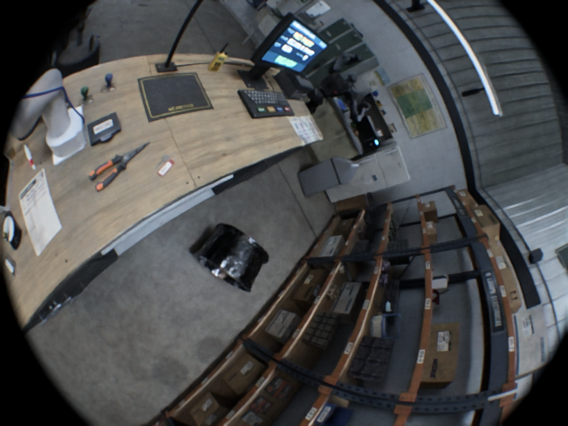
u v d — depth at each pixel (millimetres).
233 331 1294
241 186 1750
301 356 1047
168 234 1119
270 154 807
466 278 958
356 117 1737
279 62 652
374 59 1577
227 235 1118
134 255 872
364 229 2228
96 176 246
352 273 1879
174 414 434
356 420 498
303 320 1210
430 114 1801
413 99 1840
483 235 792
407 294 1356
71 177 180
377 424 397
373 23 1364
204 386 779
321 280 1787
